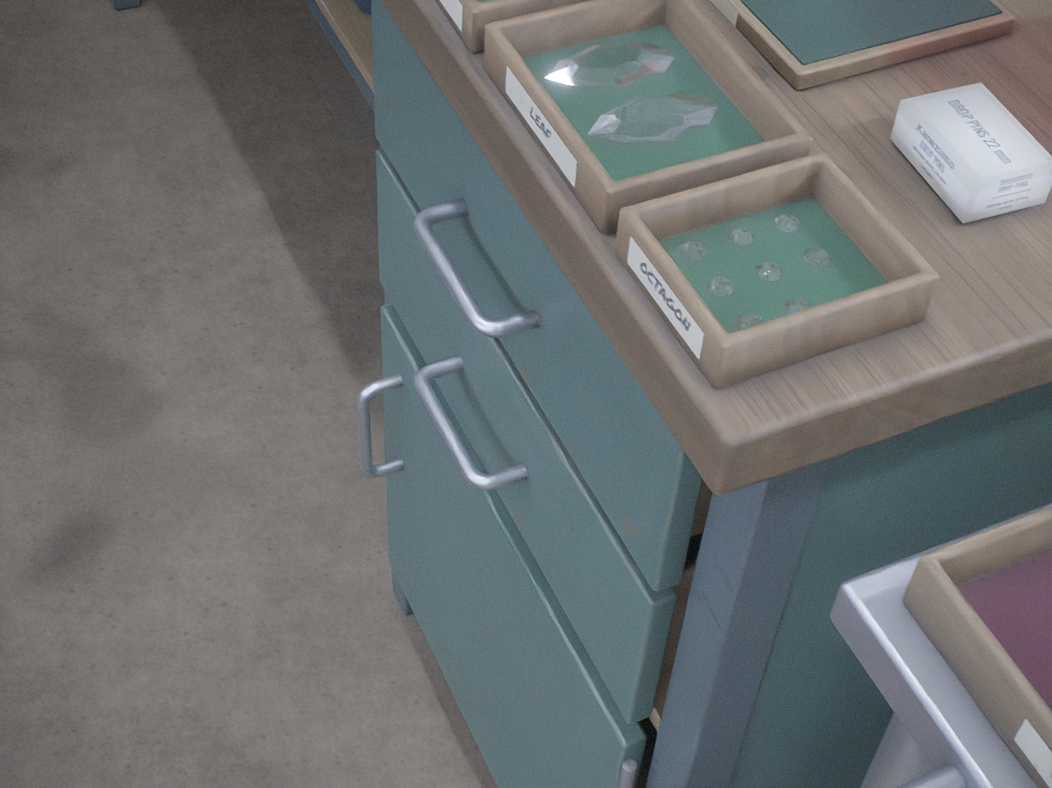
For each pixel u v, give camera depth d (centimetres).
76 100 220.6
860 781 112.9
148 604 163.5
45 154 212.2
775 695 94.6
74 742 152.1
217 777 150.4
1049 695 64.9
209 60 228.7
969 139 77.3
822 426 68.9
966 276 74.6
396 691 157.9
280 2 239.7
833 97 83.8
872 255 73.7
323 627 162.7
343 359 189.0
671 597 88.7
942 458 81.6
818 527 81.1
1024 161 76.3
